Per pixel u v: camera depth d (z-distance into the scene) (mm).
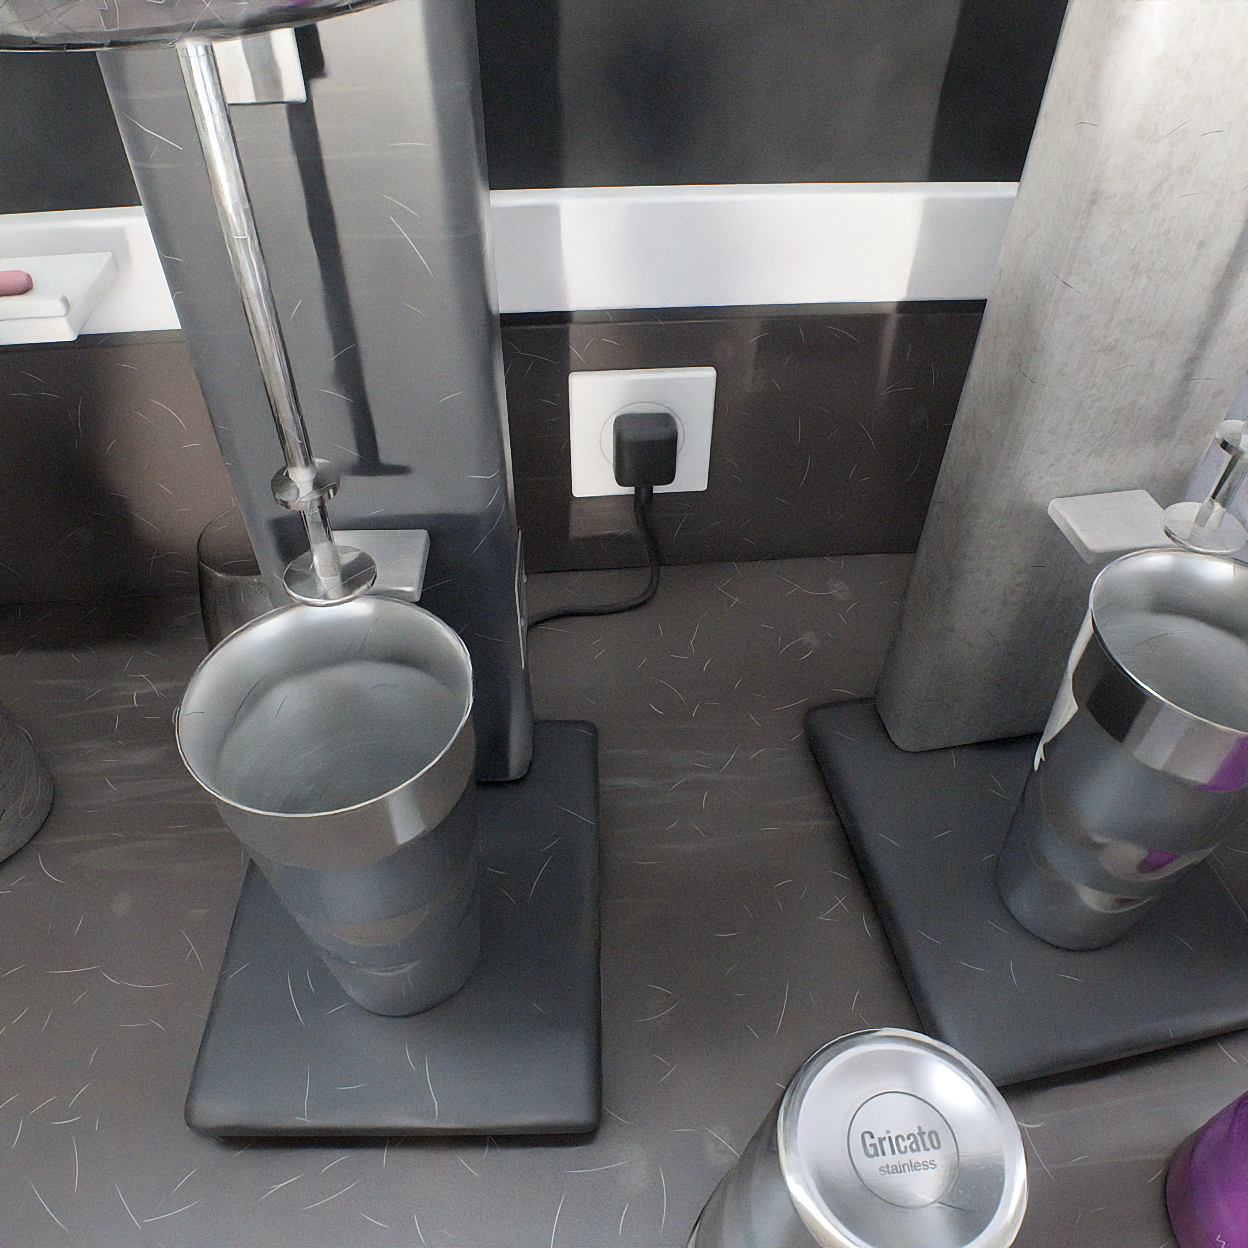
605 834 504
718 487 612
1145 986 414
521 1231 372
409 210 281
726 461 598
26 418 528
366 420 332
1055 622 443
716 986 445
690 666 589
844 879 486
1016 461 369
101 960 448
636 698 570
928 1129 242
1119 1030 401
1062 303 323
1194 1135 377
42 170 446
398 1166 388
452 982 398
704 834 504
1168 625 382
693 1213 377
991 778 495
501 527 372
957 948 428
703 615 621
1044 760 385
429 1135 384
